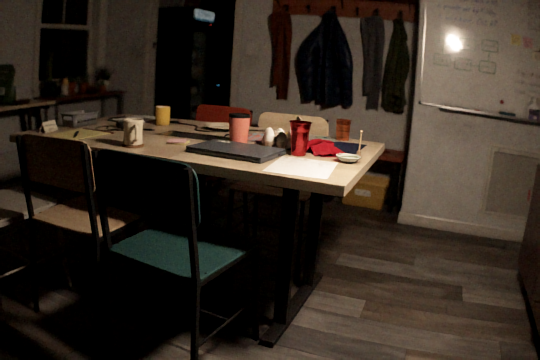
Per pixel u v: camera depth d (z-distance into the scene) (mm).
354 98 3846
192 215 1259
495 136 2922
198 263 1325
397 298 2182
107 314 1544
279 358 1675
